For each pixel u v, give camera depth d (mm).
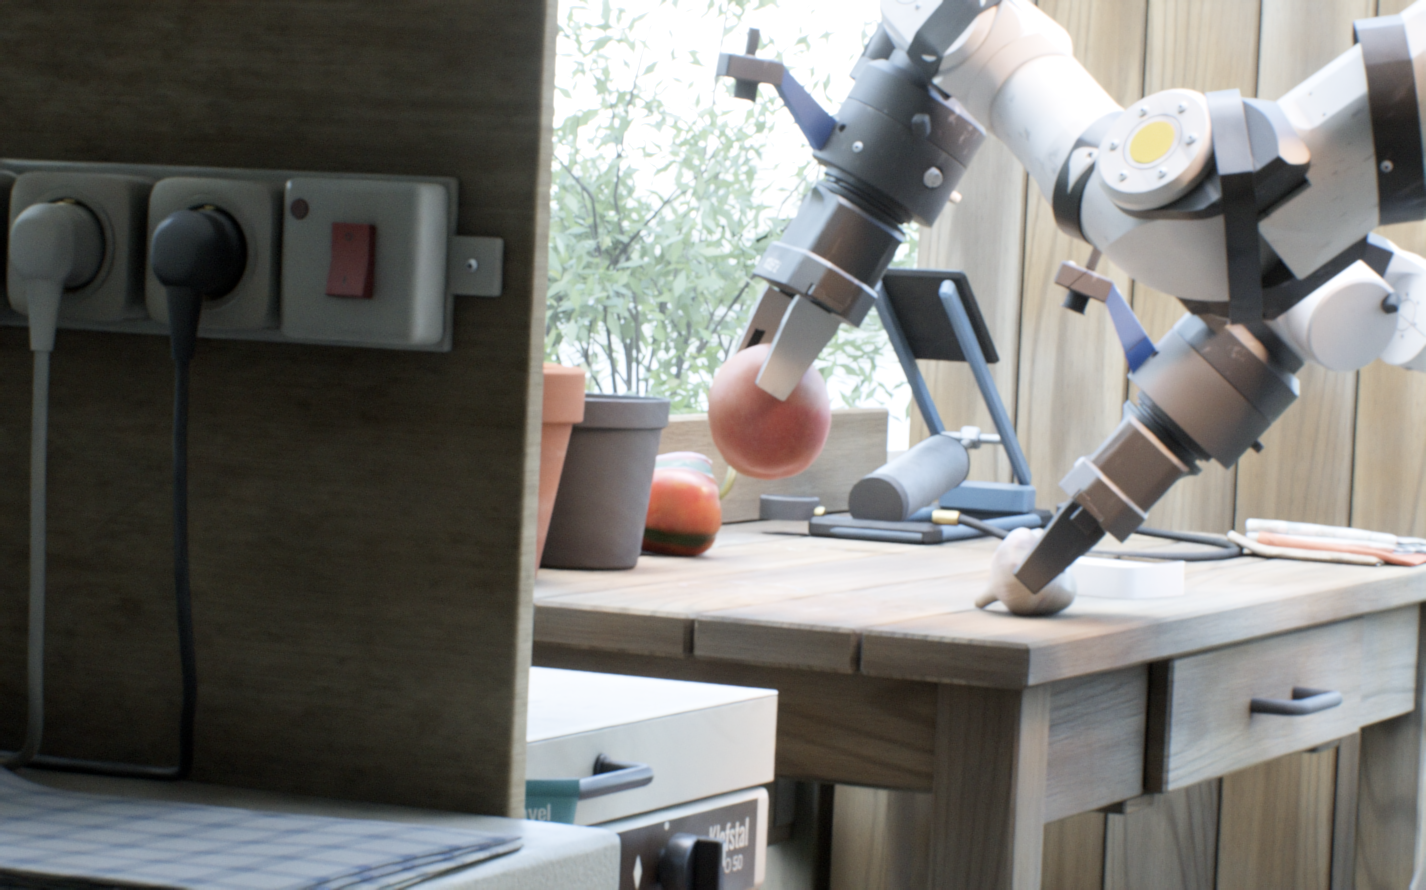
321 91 1738
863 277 2521
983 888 2520
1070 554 2612
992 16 2472
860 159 2520
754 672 2592
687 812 2216
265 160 1751
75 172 1783
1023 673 2464
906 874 3610
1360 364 2598
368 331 1692
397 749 1730
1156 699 2756
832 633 2515
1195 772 2807
